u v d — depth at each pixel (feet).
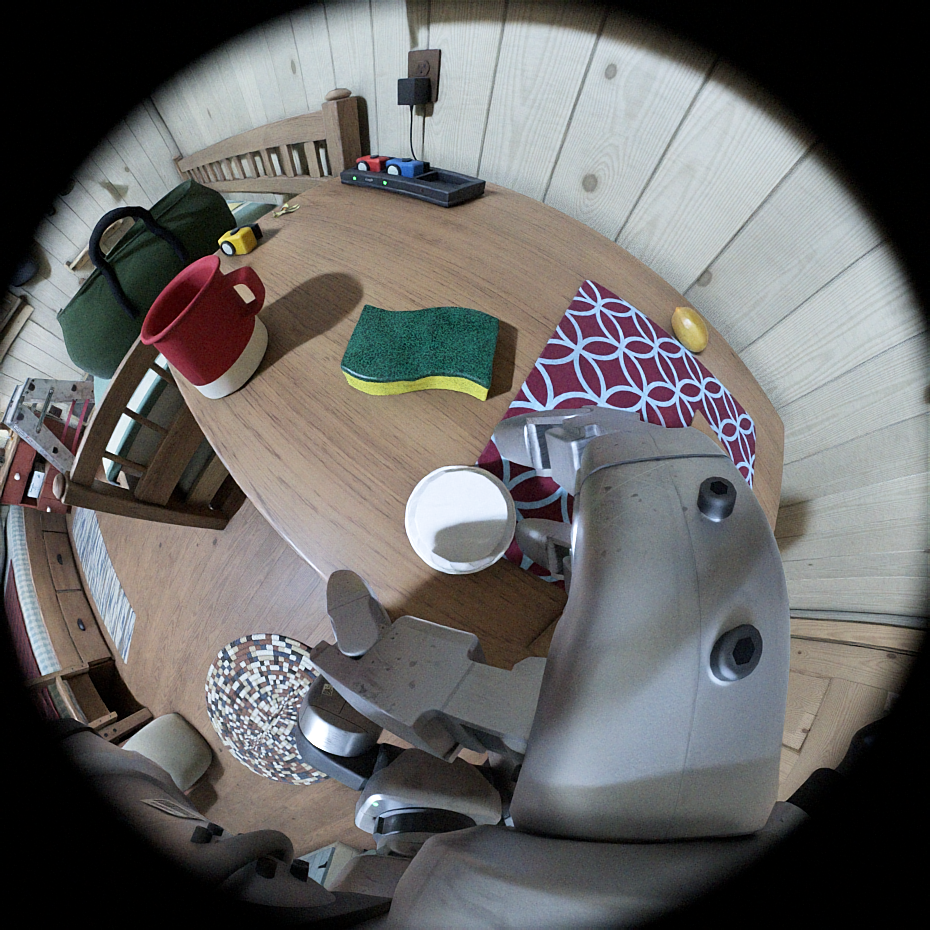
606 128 0.463
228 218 1.200
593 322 0.810
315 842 1.386
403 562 0.622
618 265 0.938
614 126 0.432
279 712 2.288
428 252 0.837
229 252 0.761
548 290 0.838
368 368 0.622
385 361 0.625
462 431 0.699
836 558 0.811
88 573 1.916
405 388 0.678
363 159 0.825
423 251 0.837
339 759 0.556
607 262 0.931
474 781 0.553
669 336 0.851
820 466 0.792
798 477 1.013
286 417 0.667
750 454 0.788
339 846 1.396
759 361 0.890
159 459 1.461
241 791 1.543
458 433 0.697
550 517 0.661
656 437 0.171
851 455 0.517
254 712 2.208
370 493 0.648
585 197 0.907
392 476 0.661
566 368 0.755
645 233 0.882
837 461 0.639
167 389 1.398
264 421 0.659
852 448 0.498
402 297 0.777
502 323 0.783
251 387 0.676
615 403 0.747
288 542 0.606
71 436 1.995
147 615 2.207
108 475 1.019
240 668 2.363
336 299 0.761
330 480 0.646
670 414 0.765
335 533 0.621
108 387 0.725
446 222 0.894
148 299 0.949
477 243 0.870
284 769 1.969
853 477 0.537
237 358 0.588
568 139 0.623
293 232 0.846
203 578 2.587
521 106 0.524
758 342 0.824
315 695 0.724
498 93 0.477
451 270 0.821
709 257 0.726
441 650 0.176
